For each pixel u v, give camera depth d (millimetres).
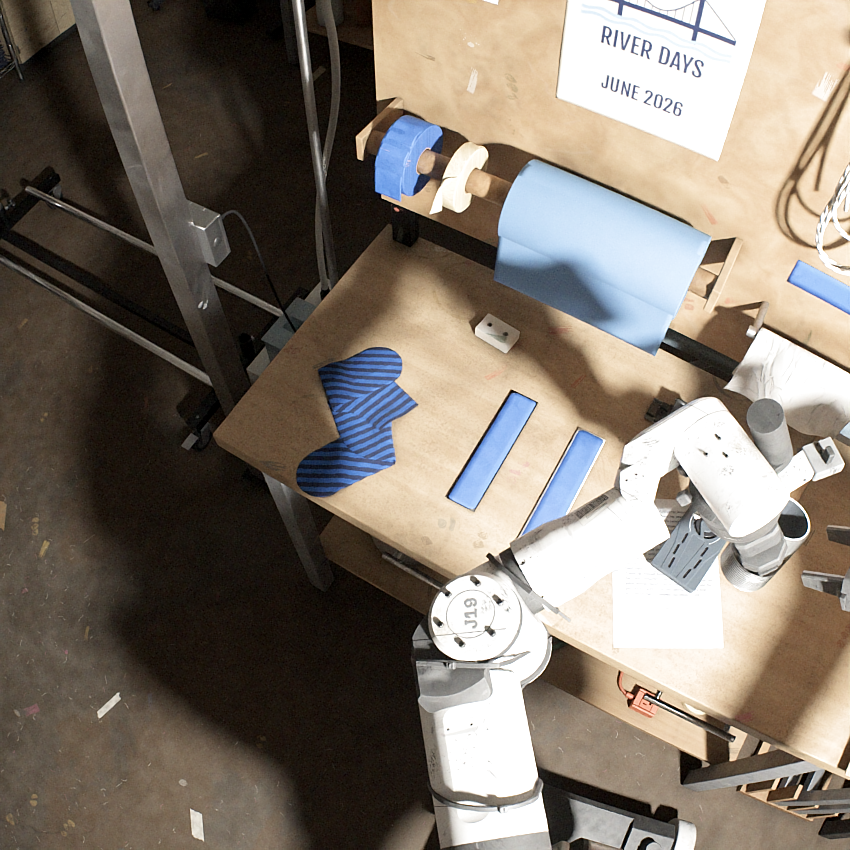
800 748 980
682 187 977
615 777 1776
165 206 1207
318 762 1793
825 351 1055
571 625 1080
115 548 2055
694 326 1177
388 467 1198
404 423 1237
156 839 1669
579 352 1308
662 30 800
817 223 893
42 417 2255
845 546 1135
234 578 2024
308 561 1792
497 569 663
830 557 1127
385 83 1108
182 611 1974
